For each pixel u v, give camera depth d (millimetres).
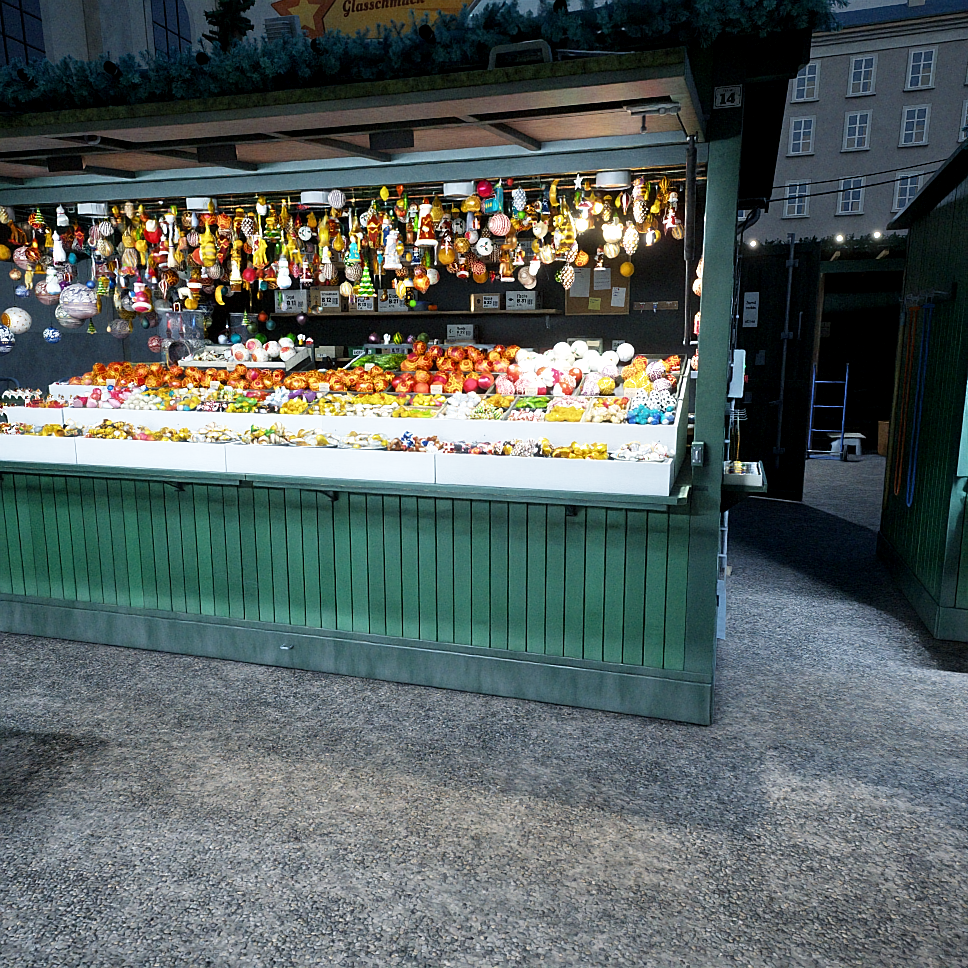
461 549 3156
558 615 3078
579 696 3092
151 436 3244
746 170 4771
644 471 2636
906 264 4961
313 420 3267
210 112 1899
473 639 3205
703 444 2754
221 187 3205
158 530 3588
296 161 2983
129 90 3086
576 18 2492
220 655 3581
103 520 3672
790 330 6832
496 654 3177
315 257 3552
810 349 6745
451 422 3086
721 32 2463
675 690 2971
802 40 2463
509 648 3163
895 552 4759
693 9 2413
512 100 1751
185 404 3523
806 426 6853
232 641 3549
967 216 3739
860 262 9469
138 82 3005
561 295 5304
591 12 2512
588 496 2684
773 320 6928
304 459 3018
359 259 3131
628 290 5153
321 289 5589
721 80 2600
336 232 3693
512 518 3068
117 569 3696
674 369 3351
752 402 7127
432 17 3089
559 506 3004
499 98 1723
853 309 11089
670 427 2838
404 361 3692
